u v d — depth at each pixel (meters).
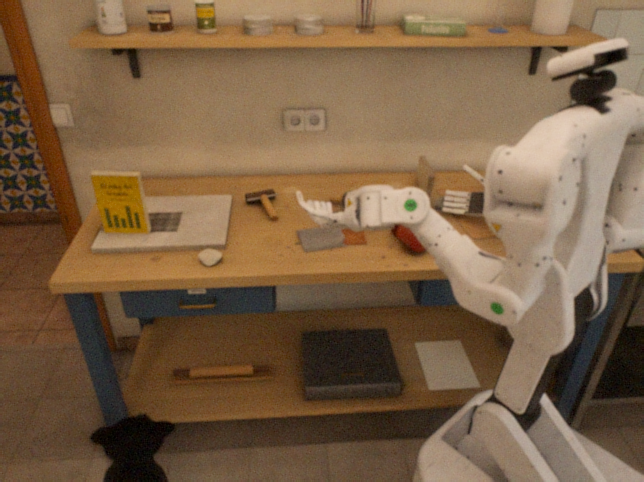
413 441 2.095
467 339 2.272
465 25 1.634
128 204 1.590
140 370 2.098
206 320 2.351
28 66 1.757
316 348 2.110
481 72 1.906
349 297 2.434
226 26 1.735
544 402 1.525
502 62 1.892
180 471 1.972
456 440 1.816
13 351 2.477
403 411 2.217
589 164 1.024
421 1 1.759
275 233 1.697
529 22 1.823
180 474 1.962
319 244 1.638
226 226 1.691
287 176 2.046
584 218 1.102
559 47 1.701
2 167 3.226
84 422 2.150
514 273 1.025
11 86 2.970
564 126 0.963
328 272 1.525
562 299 1.148
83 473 1.960
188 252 1.600
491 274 1.121
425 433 2.127
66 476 1.949
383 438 2.105
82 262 1.549
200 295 1.559
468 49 1.857
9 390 2.283
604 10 1.813
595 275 1.262
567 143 0.944
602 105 1.059
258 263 1.557
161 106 1.883
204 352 2.186
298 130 1.961
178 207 1.790
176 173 2.029
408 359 2.168
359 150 2.036
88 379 2.340
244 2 1.718
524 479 1.460
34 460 2.002
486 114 1.996
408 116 1.976
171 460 2.010
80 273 1.504
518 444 1.427
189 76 1.833
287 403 1.971
